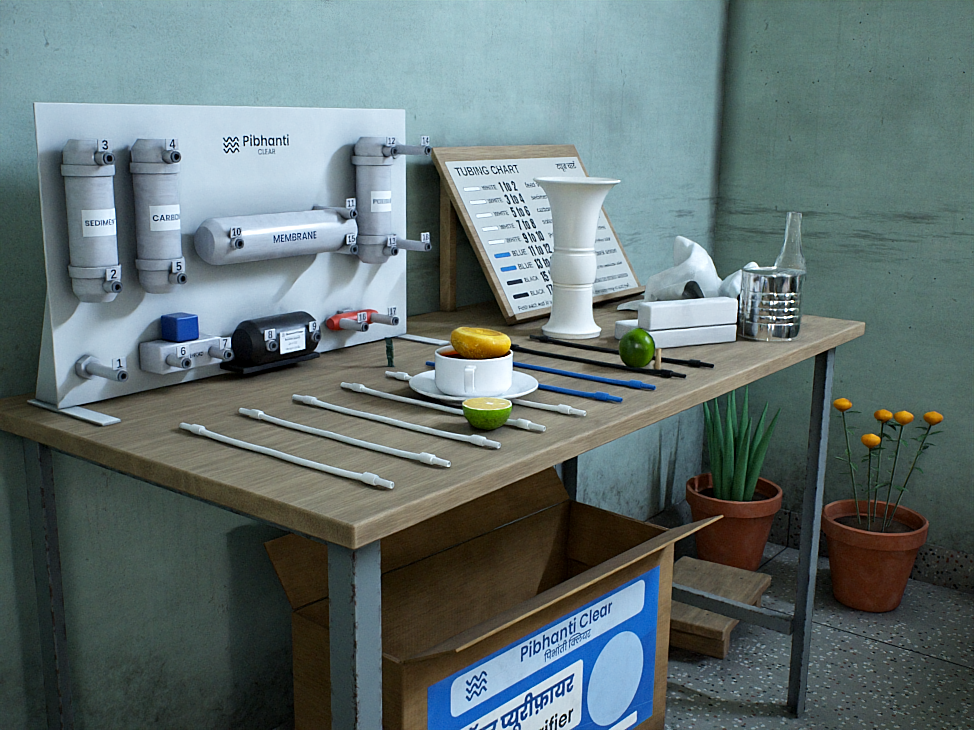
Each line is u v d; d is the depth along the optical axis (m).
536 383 1.392
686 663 2.309
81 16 1.402
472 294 2.133
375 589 1.050
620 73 2.437
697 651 2.355
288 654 1.875
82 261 1.247
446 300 2.006
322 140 1.572
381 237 1.612
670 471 2.925
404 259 1.750
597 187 1.716
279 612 1.842
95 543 1.535
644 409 1.354
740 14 2.780
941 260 2.582
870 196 2.658
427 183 1.979
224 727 1.783
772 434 2.925
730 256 2.910
